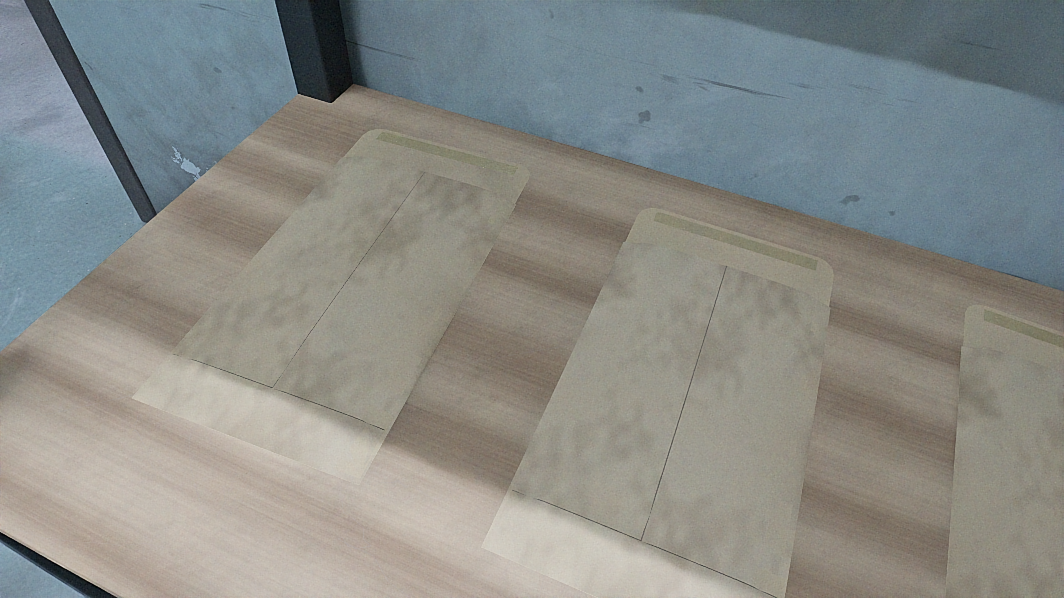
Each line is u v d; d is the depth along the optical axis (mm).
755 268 411
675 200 449
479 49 476
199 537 290
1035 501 312
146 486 303
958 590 288
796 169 446
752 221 440
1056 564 293
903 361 370
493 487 311
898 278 412
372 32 502
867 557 297
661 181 462
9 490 298
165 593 274
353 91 515
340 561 286
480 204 429
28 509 293
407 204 424
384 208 421
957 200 416
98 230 842
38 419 322
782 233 433
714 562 290
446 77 505
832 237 433
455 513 302
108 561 281
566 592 282
